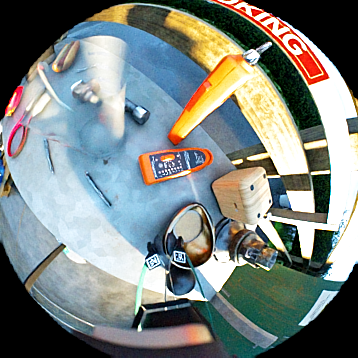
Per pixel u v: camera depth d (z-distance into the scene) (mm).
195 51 148
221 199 239
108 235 168
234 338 366
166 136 223
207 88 88
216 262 251
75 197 148
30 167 104
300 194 267
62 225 133
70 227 140
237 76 66
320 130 154
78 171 153
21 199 398
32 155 106
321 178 1701
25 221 399
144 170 174
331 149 79
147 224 199
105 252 162
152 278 193
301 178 229
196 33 109
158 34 130
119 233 177
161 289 198
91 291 602
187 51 155
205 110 116
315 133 166
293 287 464
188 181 239
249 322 134
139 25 106
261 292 649
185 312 58
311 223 200
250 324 124
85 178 158
